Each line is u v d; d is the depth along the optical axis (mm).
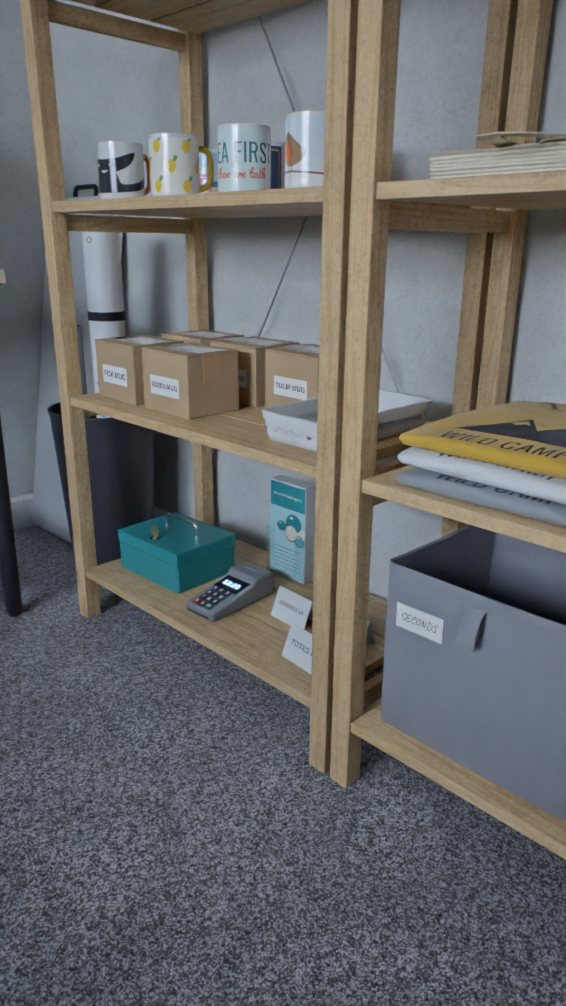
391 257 1317
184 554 1475
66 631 1589
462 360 1199
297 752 1218
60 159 1351
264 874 985
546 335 1148
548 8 1011
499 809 936
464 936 901
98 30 1353
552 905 945
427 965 866
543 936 904
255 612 1422
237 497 1788
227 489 1808
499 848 1031
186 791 1130
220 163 1115
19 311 2009
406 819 1081
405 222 921
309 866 998
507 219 1084
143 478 1769
